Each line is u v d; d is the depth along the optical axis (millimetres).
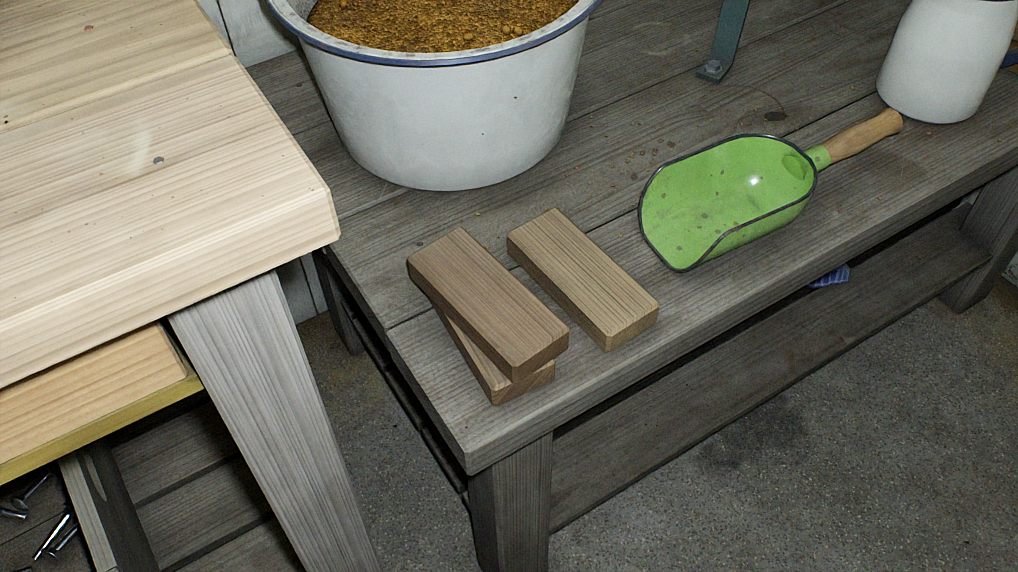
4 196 368
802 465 1205
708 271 789
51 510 948
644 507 1169
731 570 1110
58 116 403
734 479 1193
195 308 426
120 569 730
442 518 1165
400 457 1226
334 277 1191
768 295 796
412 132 788
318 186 368
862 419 1251
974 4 812
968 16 823
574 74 843
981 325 1356
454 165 825
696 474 1200
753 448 1224
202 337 442
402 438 1246
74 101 411
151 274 345
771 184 838
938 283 1229
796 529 1145
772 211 752
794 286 816
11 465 445
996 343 1333
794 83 967
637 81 975
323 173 886
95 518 751
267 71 1002
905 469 1198
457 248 733
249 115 400
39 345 338
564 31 720
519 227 789
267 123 396
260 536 935
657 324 750
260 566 913
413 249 814
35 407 425
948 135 904
